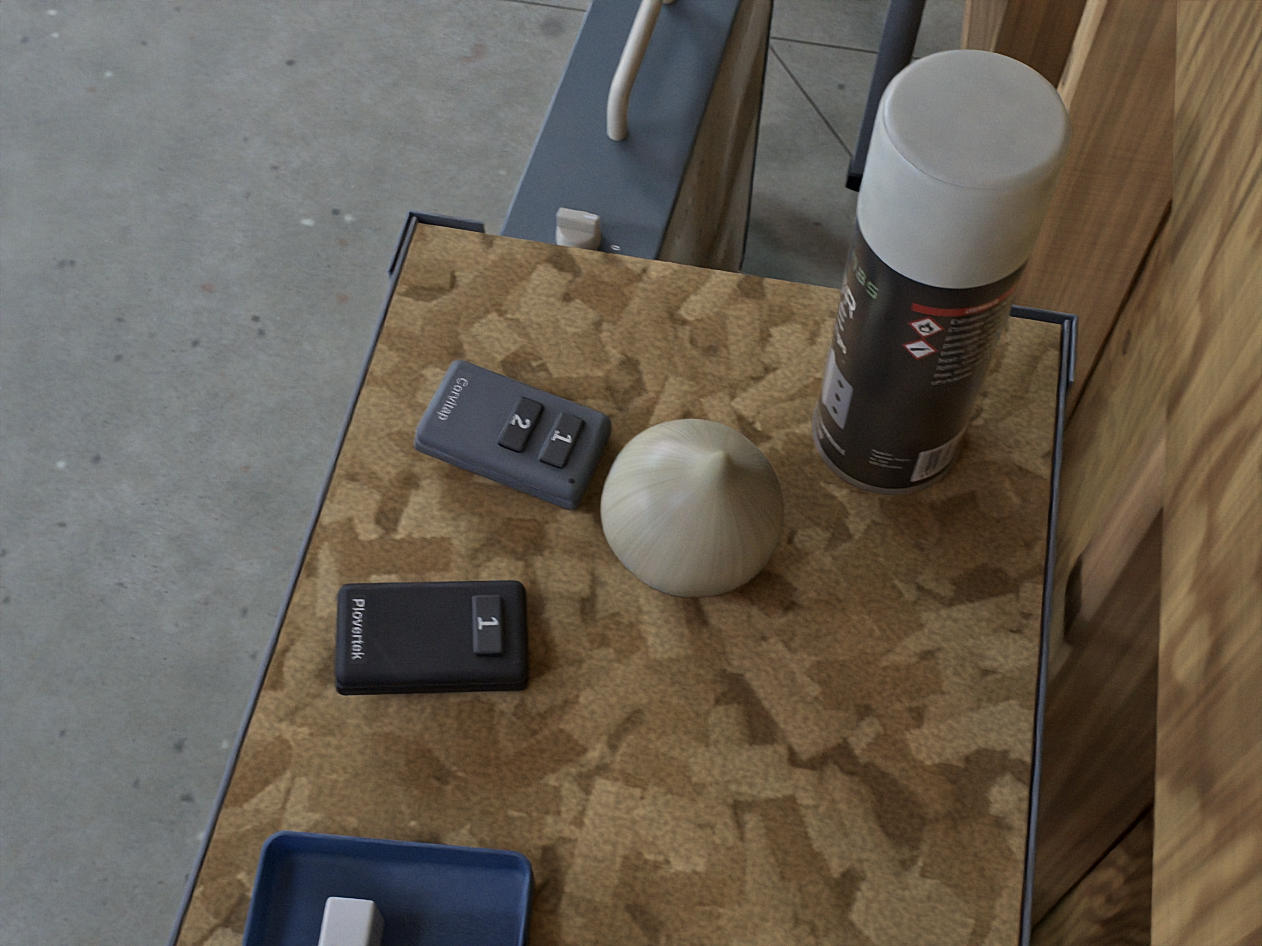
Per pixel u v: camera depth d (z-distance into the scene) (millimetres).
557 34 1905
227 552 1550
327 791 602
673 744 612
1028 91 516
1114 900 859
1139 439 988
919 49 1894
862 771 606
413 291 721
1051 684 707
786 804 600
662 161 1086
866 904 581
